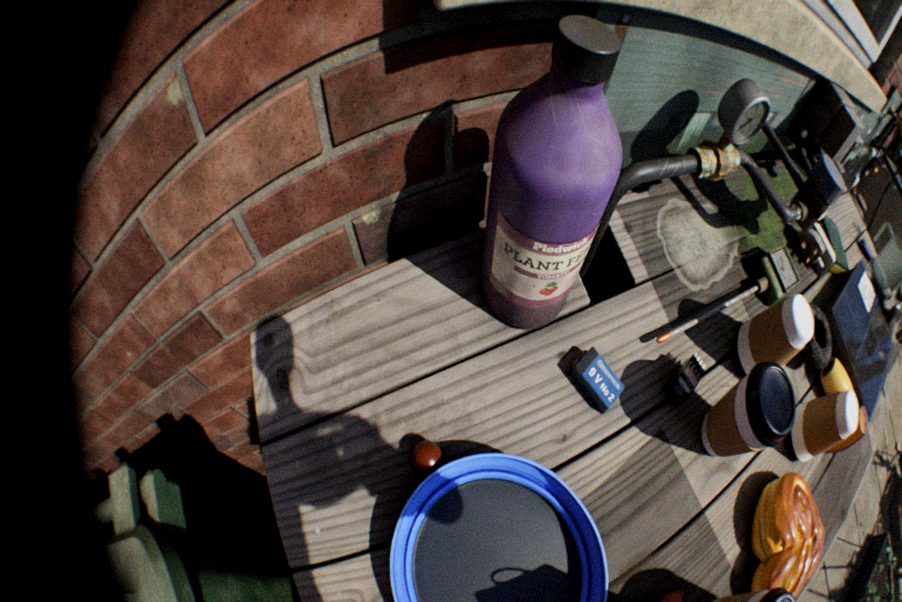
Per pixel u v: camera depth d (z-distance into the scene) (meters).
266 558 0.677
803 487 0.323
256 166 0.187
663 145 0.426
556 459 0.325
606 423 0.348
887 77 0.550
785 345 0.331
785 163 0.445
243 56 0.116
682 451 0.354
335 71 0.185
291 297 0.322
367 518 0.262
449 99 0.267
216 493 0.557
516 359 0.350
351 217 0.307
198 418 0.322
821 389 0.437
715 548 0.322
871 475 1.465
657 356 0.386
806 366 0.442
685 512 0.331
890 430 1.666
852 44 0.480
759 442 0.273
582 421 0.343
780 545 0.295
